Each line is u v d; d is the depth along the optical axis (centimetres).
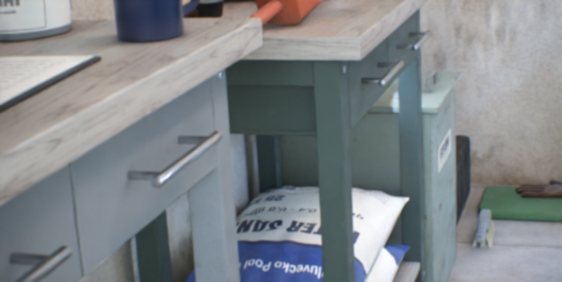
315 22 171.7
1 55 113.3
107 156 98.7
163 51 109.6
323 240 170.6
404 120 229.7
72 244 92.6
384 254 221.3
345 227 168.9
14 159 75.7
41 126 81.5
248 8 191.1
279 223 203.0
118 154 100.9
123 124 92.8
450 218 271.9
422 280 239.5
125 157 102.4
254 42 126.0
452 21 332.7
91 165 95.7
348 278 171.3
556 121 331.5
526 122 334.5
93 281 173.3
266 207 212.3
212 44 112.9
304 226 200.3
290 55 160.5
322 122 165.1
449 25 333.4
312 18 175.9
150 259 181.4
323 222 169.8
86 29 127.1
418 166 231.6
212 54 112.9
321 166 167.2
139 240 181.0
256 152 251.5
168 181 112.6
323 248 171.0
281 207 211.6
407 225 236.2
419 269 237.5
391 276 218.6
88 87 94.5
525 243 292.0
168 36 116.0
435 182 246.6
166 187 112.1
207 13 177.4
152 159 108.5
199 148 109.6
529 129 334.8
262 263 190.3
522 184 328.2
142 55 108.1
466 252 288.1
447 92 250.0
